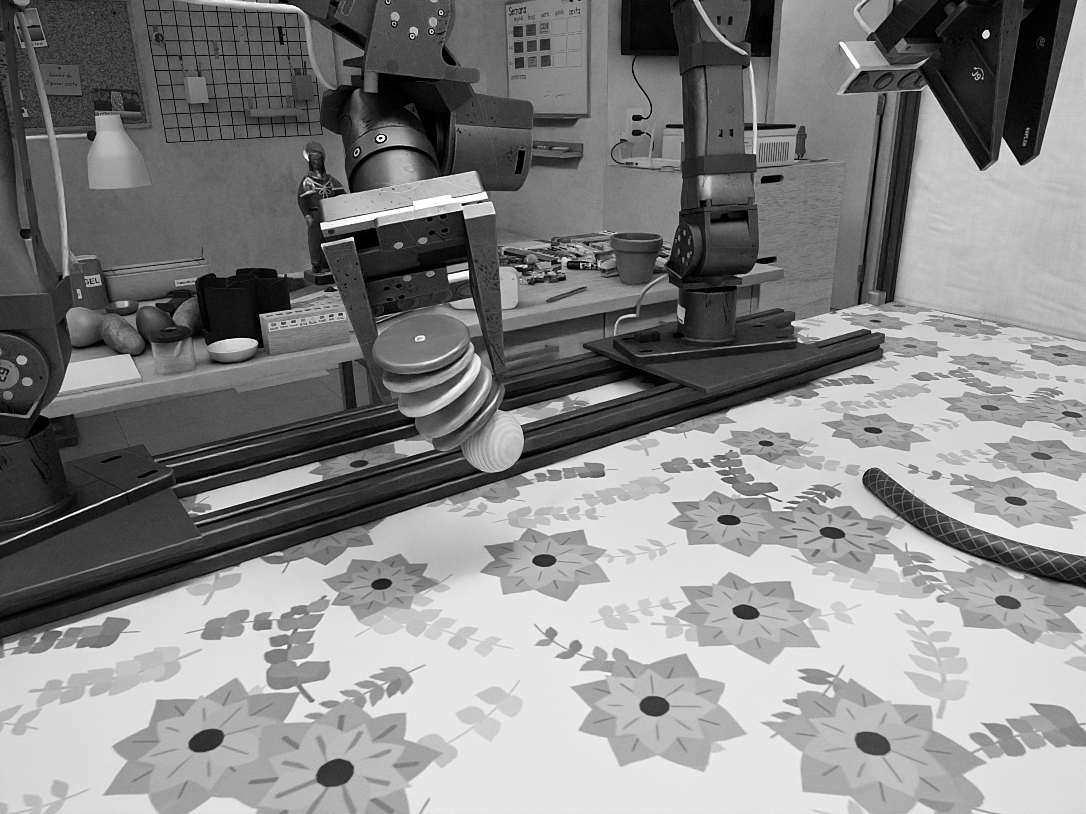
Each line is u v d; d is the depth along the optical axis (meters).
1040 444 0.717
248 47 3.105
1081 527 0.581
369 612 0.503
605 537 0.583
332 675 0.449
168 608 0.510
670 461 0.699
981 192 1.066
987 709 0.413
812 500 0.629
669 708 0.420
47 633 0.487
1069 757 0.382
